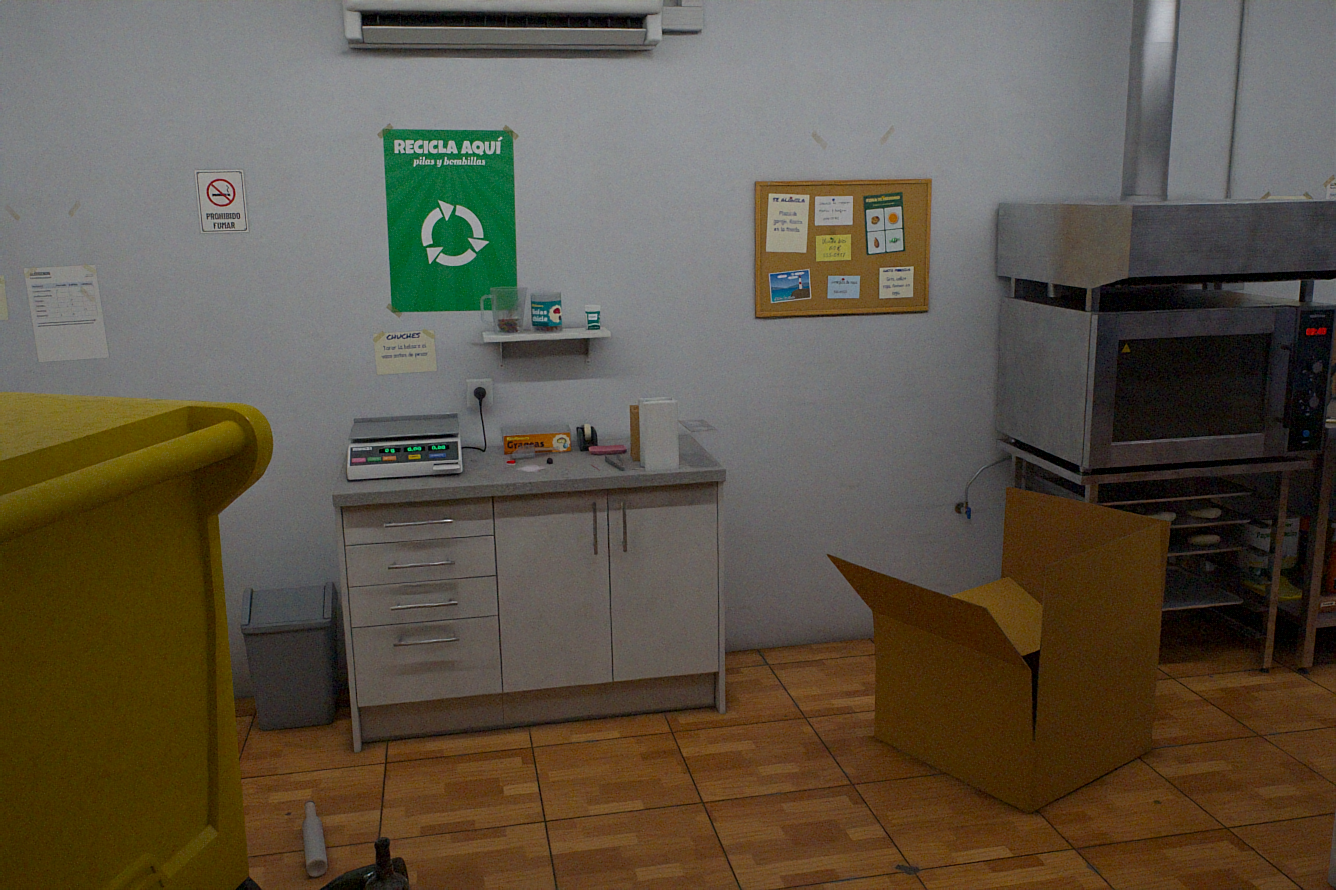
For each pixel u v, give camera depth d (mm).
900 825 3172
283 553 3975
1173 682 4047
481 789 3402
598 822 3214
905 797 3317
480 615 3629
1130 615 3361
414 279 3873
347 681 4111
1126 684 3403
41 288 3655
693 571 3740
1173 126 4300
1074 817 3197
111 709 2180
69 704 2071
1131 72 3964
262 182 3720
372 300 3862
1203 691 3971
